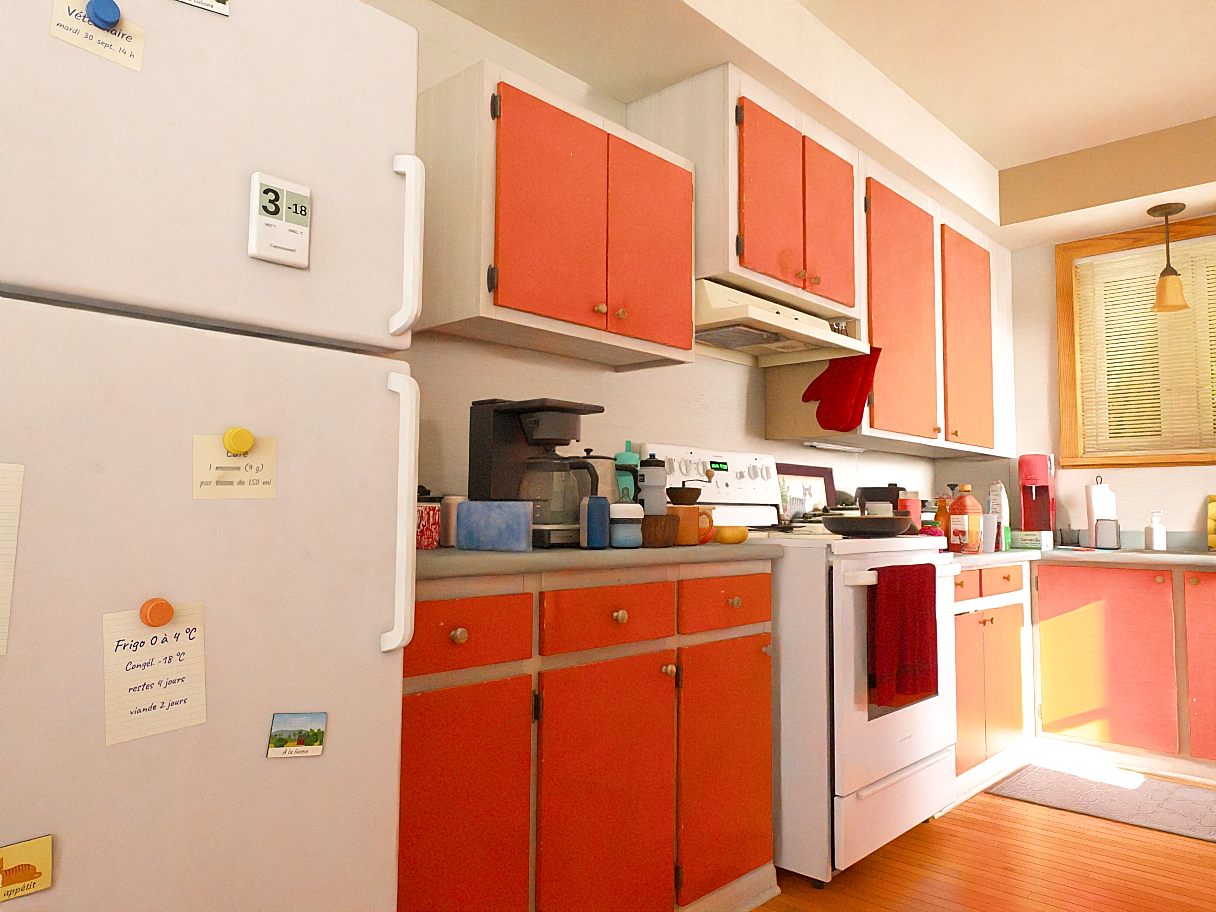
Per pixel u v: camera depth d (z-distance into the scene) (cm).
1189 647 327.4
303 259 110.0
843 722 223.7
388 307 121.0
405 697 145.4
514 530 173.8
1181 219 385.3
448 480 223.9
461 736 153.5
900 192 339.9
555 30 239.7
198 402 101.4
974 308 388.2
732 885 213.9
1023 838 265.2
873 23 281.5
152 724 96.1
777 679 236.9
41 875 87.6
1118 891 228.2
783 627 236.6
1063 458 409.0
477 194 198.4
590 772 176.8
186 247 101.2
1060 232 405.8
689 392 300.9
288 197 108.8
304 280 111.9
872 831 233.6
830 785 226.6
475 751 155.6
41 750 88.4
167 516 98.3
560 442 197.5
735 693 215.2
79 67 93.7
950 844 259.9
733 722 214.1
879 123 309.1
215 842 100.6
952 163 358.8
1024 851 254.9
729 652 214.1
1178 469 380.5
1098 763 345.3
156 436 97.8
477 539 177.1
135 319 97.1
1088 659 350.2
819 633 229.2
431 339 221.9
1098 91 325.1
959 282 376.3
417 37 126.8
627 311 229.7
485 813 156.7
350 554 115.0
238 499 104.3
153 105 99.2
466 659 155.0
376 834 116.0
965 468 443.1
